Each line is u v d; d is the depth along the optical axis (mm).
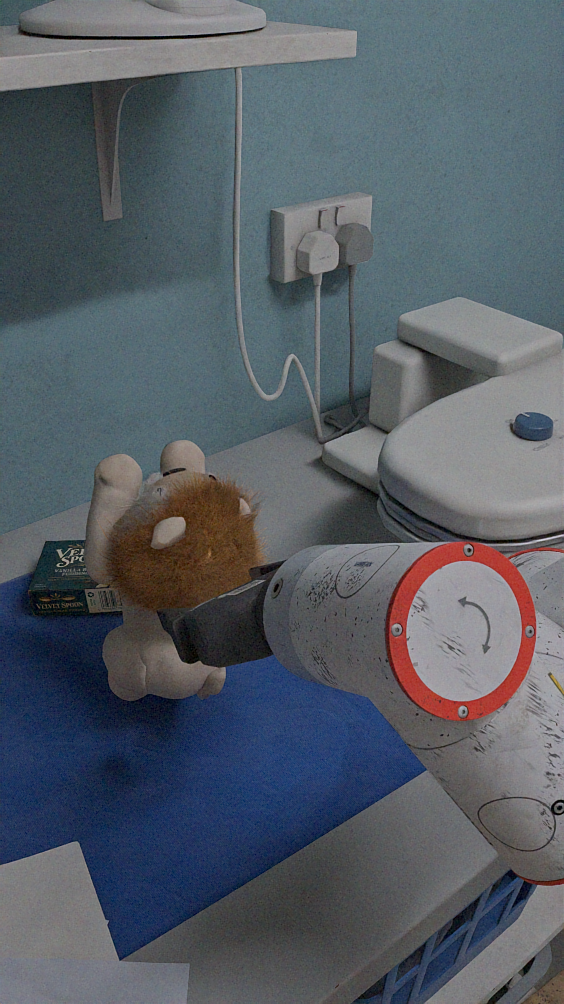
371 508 1099
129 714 808
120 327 1034
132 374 1073
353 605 420
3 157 866
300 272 1138
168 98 951
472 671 405
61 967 605
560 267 1548
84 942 621
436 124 1217
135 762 761
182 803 726
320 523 1070
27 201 901
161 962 612
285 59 742
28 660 866
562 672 475
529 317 1551
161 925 635
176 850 688
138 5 701
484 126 1279
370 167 1174
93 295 994
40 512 1071
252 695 830
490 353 1035
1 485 1021
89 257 972
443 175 1268
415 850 691
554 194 1451
